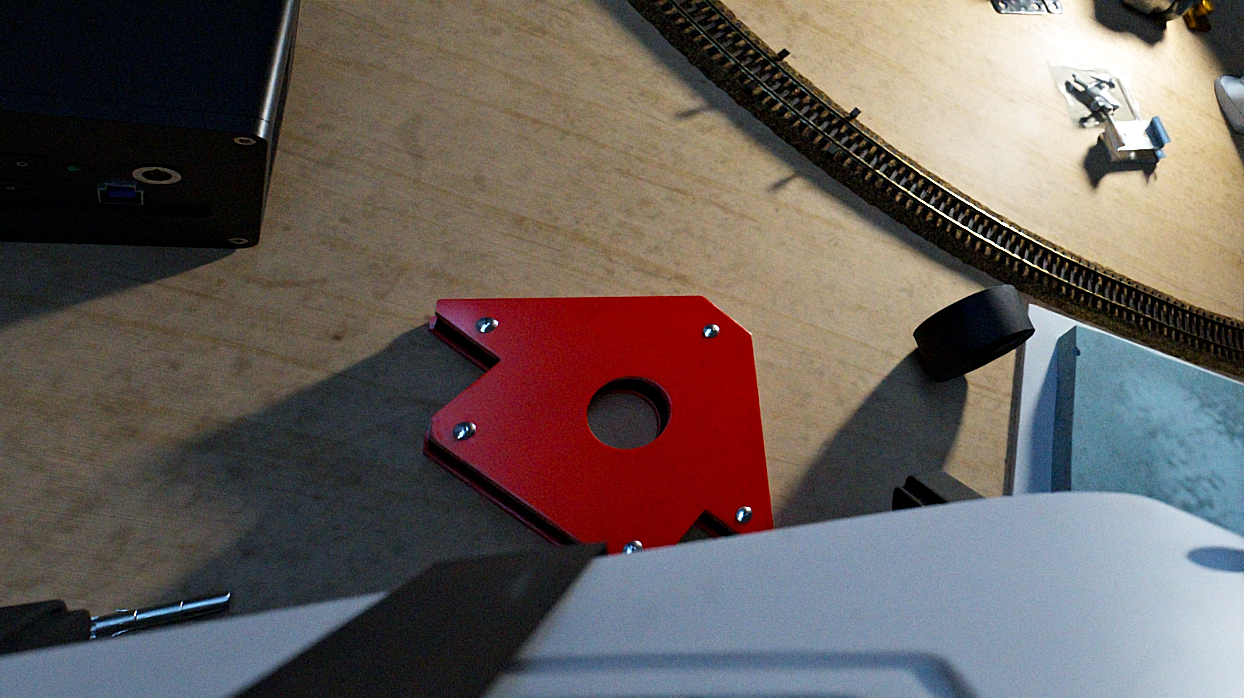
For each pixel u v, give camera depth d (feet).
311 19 1.221
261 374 0.997
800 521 1.270
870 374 1.459
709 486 1.166
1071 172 2.040
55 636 0.281
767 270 1.444
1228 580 0.191
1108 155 2.150
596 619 0.165
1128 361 1.729
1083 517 0.232
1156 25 2.629
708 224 1.423
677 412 1.189
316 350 1.038
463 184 1.230
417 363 1.091
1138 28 2.557
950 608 0.170
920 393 1.498
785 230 1.503
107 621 0.826
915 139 1.795
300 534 0.949
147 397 0.932
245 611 0.895
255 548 0.923
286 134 1.132
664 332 1.234
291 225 1.086
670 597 0.176
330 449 0.999
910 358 1.522
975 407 1.550
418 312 1.119
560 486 1.065
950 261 1.686
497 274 1.197
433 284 1.145
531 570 0.182
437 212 1.192
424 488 1.032
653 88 1.490
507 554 0.199
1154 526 0.227
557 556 0.194
